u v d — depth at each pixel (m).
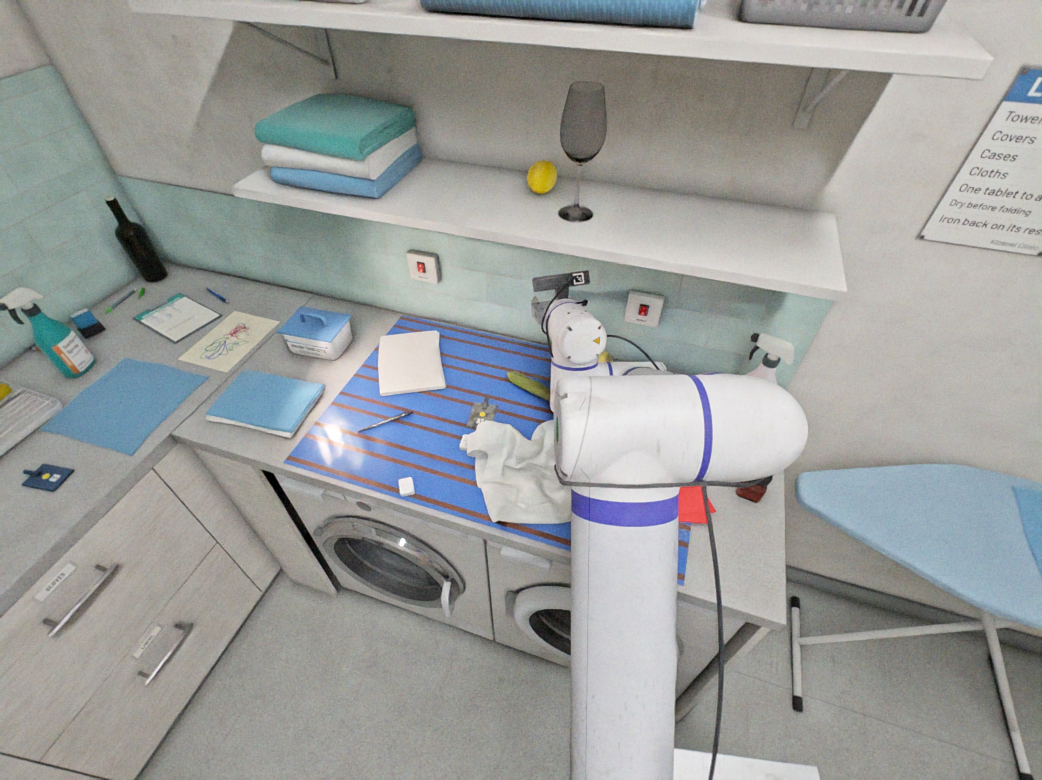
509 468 1.155
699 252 0.928
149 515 1.279
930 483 1.199
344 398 1.356
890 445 1.370
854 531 1.123
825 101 0.906
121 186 1.636
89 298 1.628
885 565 1.713
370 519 1.413
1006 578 1.041
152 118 1.418
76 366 1.400
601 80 0.998
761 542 1.066
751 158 1.006
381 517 1.357
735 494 1.146
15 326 1.458
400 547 1.353
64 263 1.538
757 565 1.032
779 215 1.021
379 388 1.380
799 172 0.996
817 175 0.989
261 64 1.204
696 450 0.516
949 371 1.175
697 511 1.101
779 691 1.683
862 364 1.233
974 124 0.862
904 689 1.684
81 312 1.499
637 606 0.530
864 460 1.434
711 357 1.353
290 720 1.637
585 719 0.564
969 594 1.021
